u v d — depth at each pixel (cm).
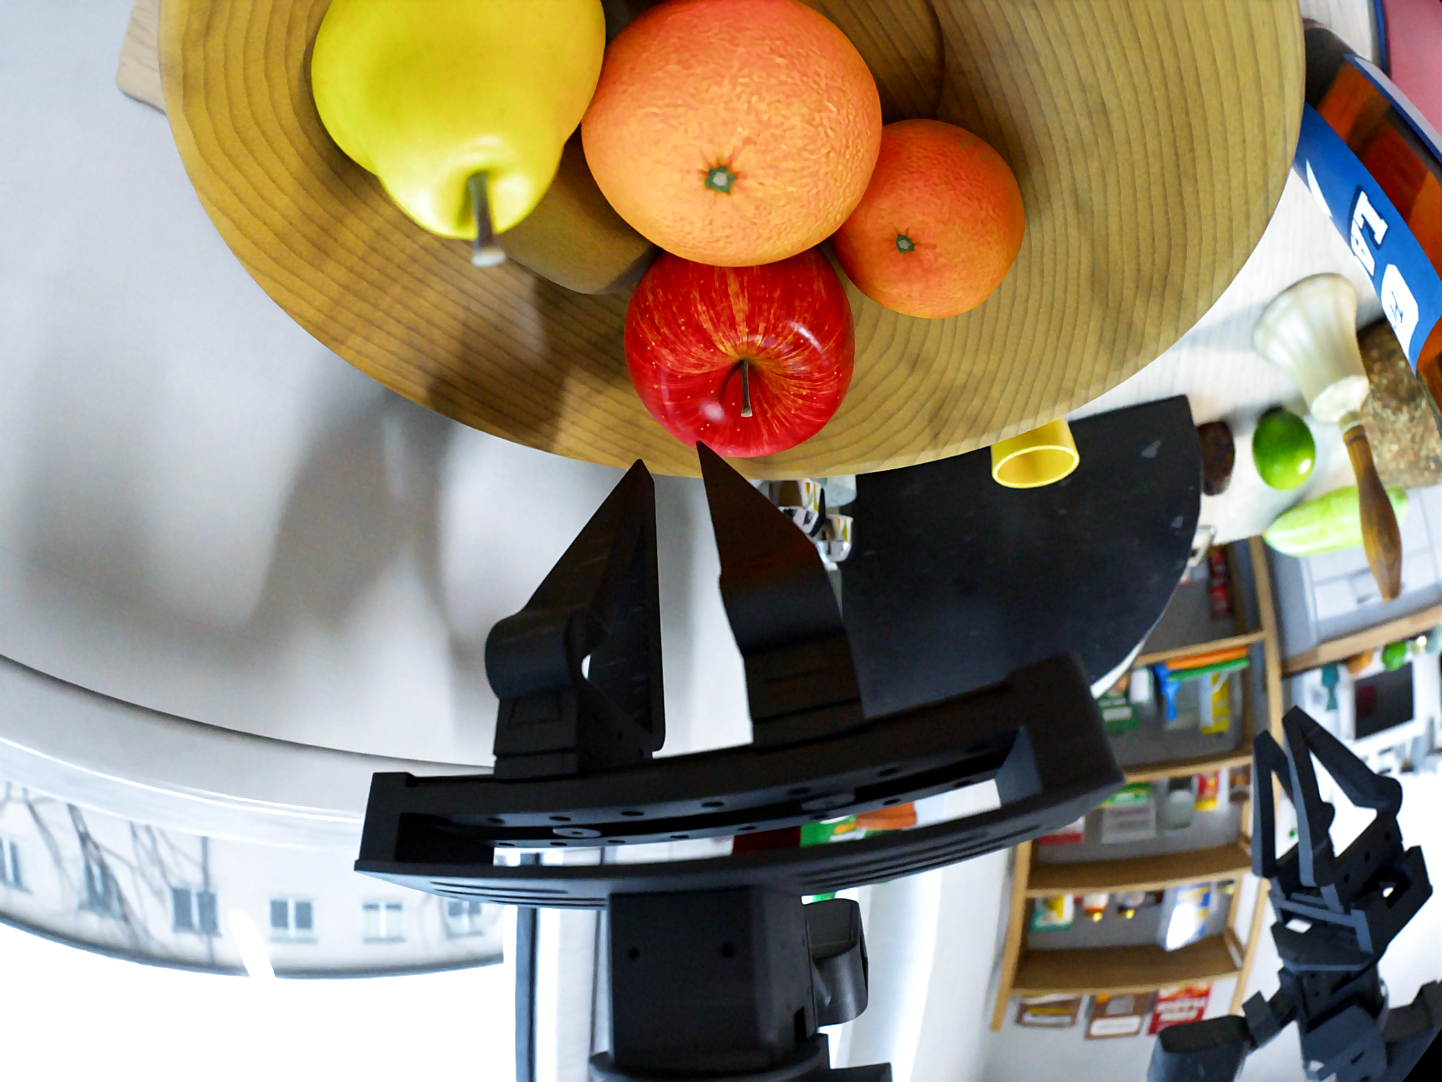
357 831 26.3
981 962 93.5
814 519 26.9
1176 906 82.7
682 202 10.9
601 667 14.4
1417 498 49.8
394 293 16.7
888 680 33.9
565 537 28.6
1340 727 62.0
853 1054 62.6
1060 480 30.1
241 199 10.3
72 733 9.6
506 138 6.5
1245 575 117.0
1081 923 115.3
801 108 9.1
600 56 9.0
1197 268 10.0
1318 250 12.3
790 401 16.2
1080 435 29.8
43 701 8.9
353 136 7.5
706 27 8.4
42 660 9.3
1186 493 24.1
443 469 23.7
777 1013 6.6
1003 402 18.1
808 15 8.7
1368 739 53.7
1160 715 125.2
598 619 11.9
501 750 10.2
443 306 18.3
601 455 22.9
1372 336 13.3
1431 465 11.0
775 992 6.8
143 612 12.8
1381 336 12.6
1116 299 13.2
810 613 9.4
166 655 13.2
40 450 10.0
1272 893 12.8
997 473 25.7
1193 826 104.2
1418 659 44.2
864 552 38.1
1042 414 17.0
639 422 23.0
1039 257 15.0
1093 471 28.7
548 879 7.1
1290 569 82.3
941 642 32.4
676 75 8.8
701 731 33.8
